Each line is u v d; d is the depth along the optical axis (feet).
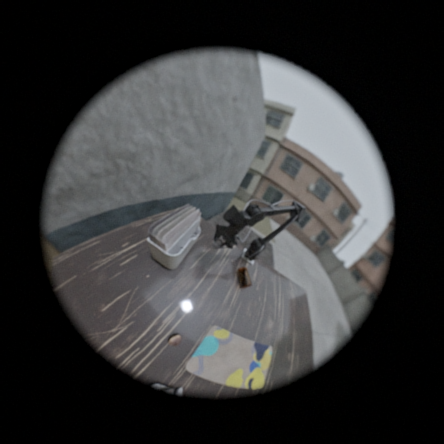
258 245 1.823
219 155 3.776
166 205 3.151
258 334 0.704
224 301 1.128
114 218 1.511
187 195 3.902
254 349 0.481
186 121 1.485
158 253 1.026
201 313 0.870
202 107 1.358
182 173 2.844
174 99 0.781
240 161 6.179
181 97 0.817
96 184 0.772
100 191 0.917
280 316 1.005
